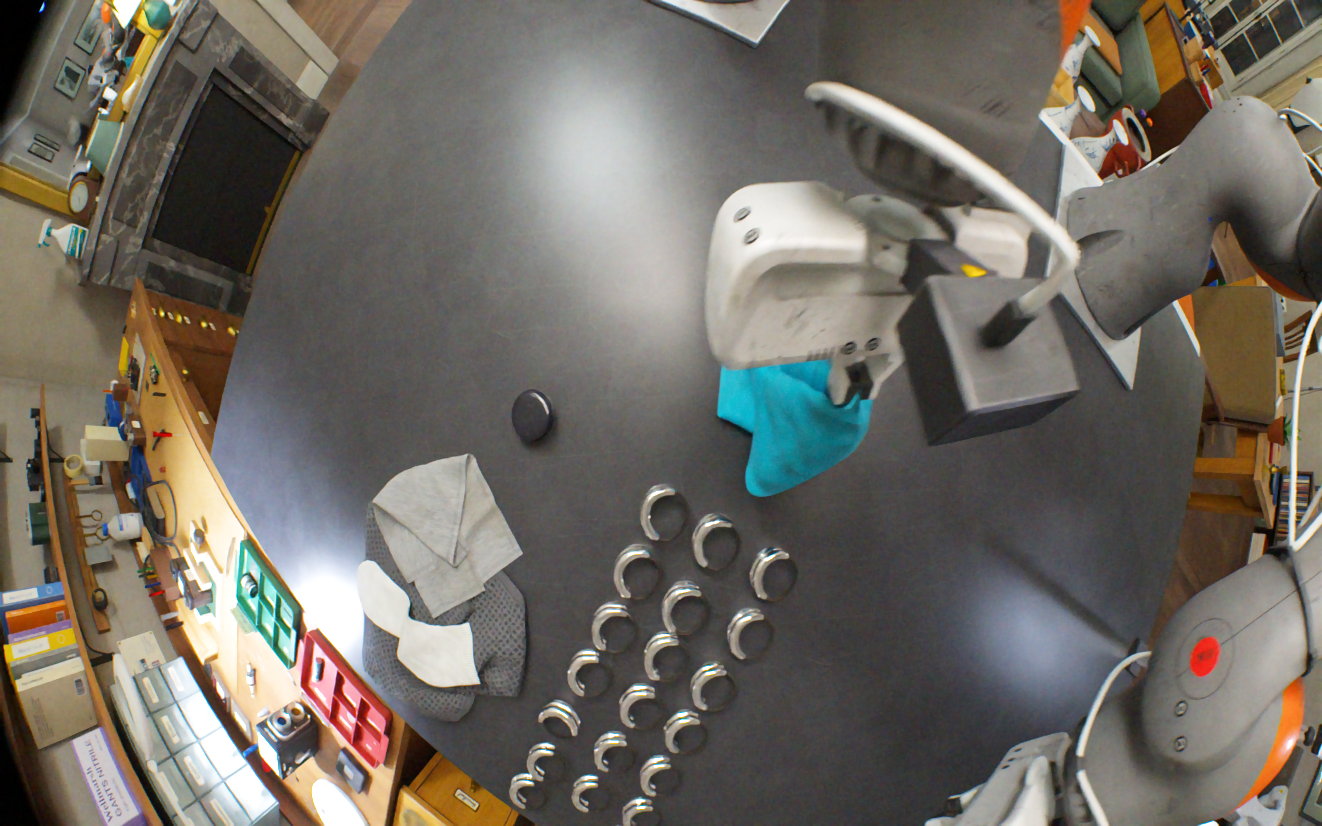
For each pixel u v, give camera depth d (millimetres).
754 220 178
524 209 488
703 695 471
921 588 475
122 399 514
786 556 456
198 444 536
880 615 474
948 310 126
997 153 115
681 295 485
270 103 998
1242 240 177
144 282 657
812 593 475
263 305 485
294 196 491
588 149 491
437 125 493
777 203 183
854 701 470
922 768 466
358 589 450
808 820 464
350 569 473
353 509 476
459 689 453
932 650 472
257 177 1145
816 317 206
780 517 478
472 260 486
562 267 486
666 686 471
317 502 475
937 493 479
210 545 525
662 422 481
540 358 482
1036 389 118
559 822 463
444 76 496
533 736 468
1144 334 488
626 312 484
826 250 168
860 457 480
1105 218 403
